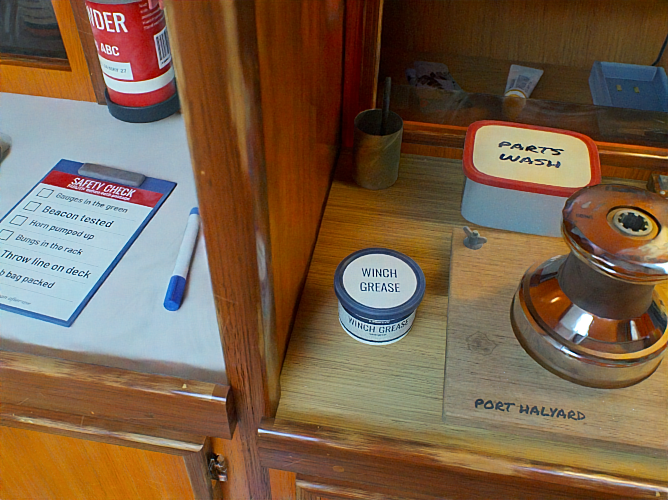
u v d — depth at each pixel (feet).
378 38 2.479
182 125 2.773
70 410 1.856
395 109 2.895
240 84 1.099
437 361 2.071
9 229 2.266
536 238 2.408
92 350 1.918
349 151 2.881
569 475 1.691
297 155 1.864
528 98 2.921
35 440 2.089
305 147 1.983
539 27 3.229
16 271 2.123
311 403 1.952
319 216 2.514
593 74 3.009
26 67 2.815
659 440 1.818
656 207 1.839
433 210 2.603
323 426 1.791
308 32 1.786
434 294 2.277
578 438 1.841
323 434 1.762
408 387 1.999
